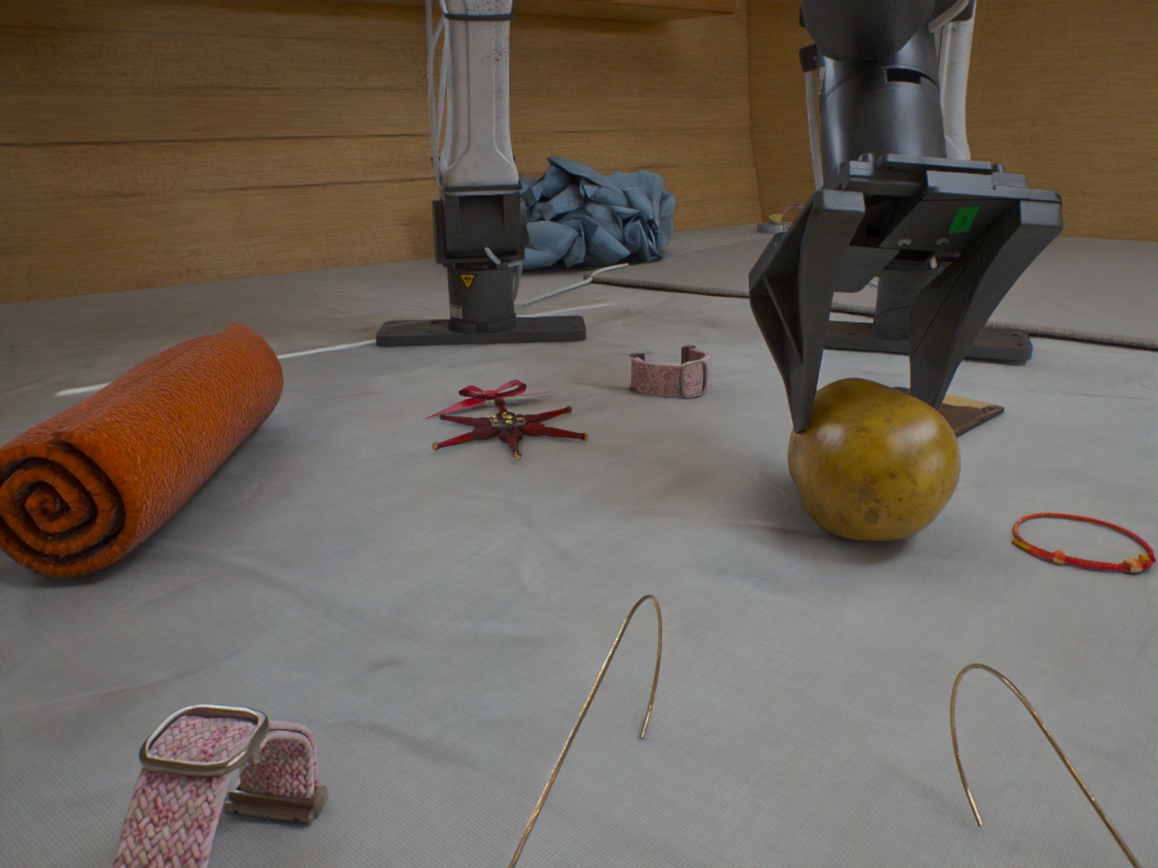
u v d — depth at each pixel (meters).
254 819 0.255
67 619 0.363
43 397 0.674
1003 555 0.403
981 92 1.542
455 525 0.446
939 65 0.649
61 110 1.128
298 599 0.377
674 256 1.280
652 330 0.857
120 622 0.360
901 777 0.266
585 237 1.218
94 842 0.249
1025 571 0.388
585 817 0.253
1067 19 1.430
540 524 0.443
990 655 0.327
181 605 0.372
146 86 1.183
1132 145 1.421
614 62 1.611
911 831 0.246
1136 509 0.449
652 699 0.292
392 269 1.265
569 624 0.352
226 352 0.510
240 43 1.240
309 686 0.317
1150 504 0.454
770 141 1.822
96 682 0.321
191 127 1.221
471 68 0.674
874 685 0.310
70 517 0.379
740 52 1.785
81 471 0.369
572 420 0.594
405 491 0.488
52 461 0.378
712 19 1.727
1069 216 1.508
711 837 0.245
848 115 0.404
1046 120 1.490
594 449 0.541
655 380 0.639
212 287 1.144
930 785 0.263
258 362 0.537
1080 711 0.295
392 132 1.391
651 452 0.533
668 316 0.917
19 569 0.406
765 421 0.587
